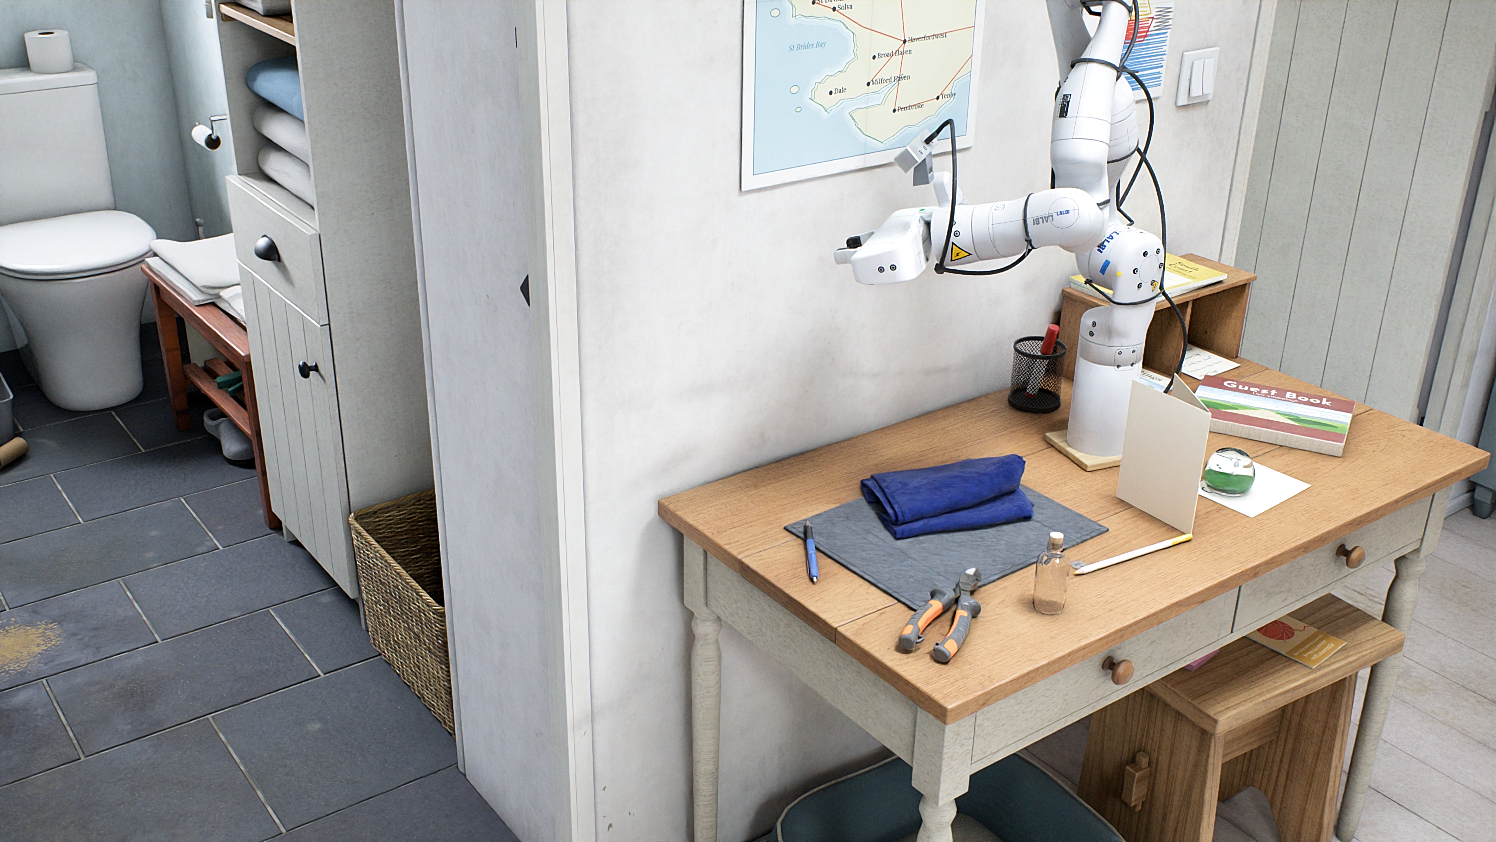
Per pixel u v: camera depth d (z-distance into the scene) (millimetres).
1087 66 1780
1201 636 1941
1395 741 2763
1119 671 1797
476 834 2498
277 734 2737
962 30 2068
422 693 2809
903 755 1759
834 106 1980
